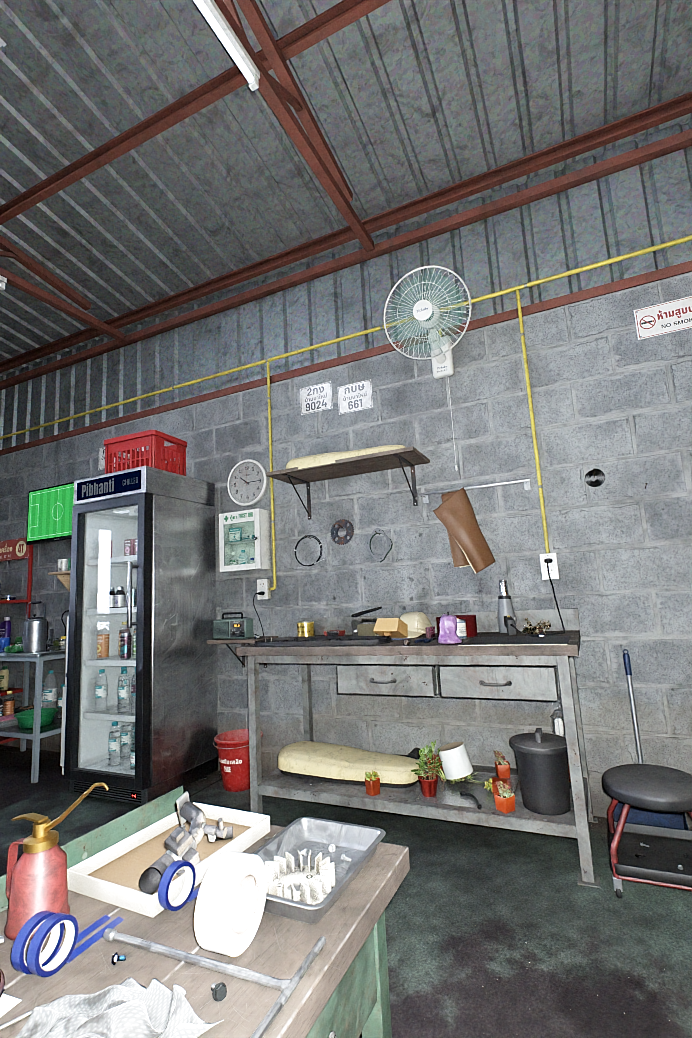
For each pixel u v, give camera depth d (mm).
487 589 2528
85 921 763
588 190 2605
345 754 2374
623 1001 1233
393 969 1379
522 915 1576
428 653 2011
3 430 4563
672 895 1635
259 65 1985
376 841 887
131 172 2804
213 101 2378
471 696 1959
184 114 2433
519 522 2501
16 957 643
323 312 3221
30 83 2407
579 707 2236
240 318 3543
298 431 3127
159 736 2643
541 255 2668
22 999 615
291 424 3156
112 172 2817
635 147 2531
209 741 2970
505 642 1951
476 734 2469
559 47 2230
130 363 3943
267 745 2957
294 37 2191
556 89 2368
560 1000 1246
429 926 1548
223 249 3323
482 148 2638
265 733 2972
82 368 4188
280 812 2435
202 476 3417
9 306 3853
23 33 2205
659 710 2162
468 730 2487
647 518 2267
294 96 2300
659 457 2276
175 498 2951
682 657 2150
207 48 2243
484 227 2824
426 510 2715
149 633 2662
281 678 2973
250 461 3212
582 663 2308
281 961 656
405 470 2792
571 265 2617
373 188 2864
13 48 2258
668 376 2301
